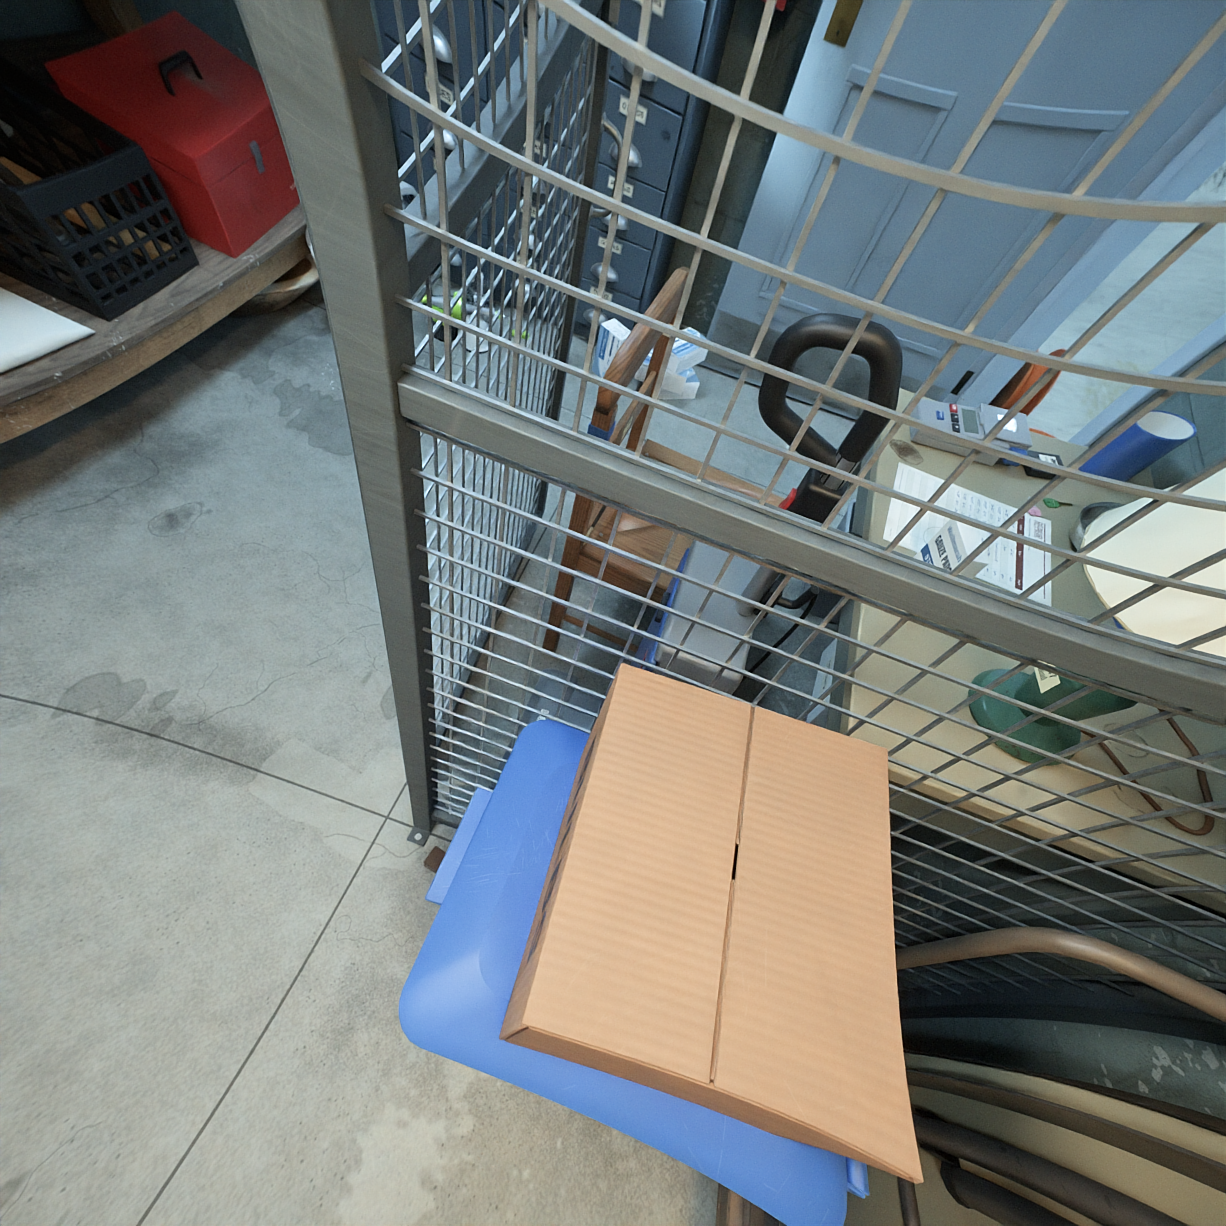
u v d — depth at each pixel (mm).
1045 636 479
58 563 1574
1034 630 478
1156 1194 687
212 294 1820
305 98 357
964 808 846
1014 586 1065
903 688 592
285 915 1273
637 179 2048
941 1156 818
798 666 1862
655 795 483
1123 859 701
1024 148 1935
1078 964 1047
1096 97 1881
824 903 467
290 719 1476
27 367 1538
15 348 1522
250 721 1456
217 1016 1184
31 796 1317
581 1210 1150
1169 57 1850
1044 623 479
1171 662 479
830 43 1869
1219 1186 652
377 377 471
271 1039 1178
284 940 1252
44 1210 1088
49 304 1646
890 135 1947
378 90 370
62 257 1570
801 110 1949
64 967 1197
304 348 2143
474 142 355
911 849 1529
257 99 1944
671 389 2328
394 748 1487
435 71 347
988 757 869
